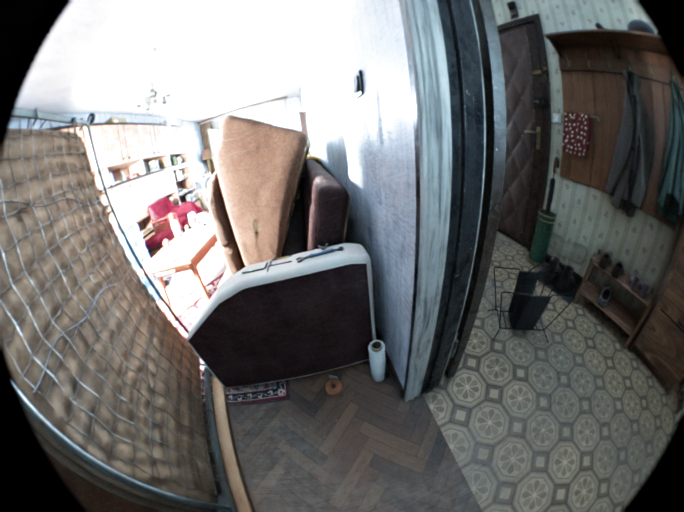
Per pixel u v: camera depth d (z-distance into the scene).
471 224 0.463
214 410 0.712
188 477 0.296
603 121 0.577
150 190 2.435
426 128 0.338
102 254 0.412
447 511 0.339
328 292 0.723
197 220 1.810
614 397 0.323
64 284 0.188
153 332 0.602
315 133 2.498
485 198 0.487
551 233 1.239
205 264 2.131
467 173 0.390
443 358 0.699
